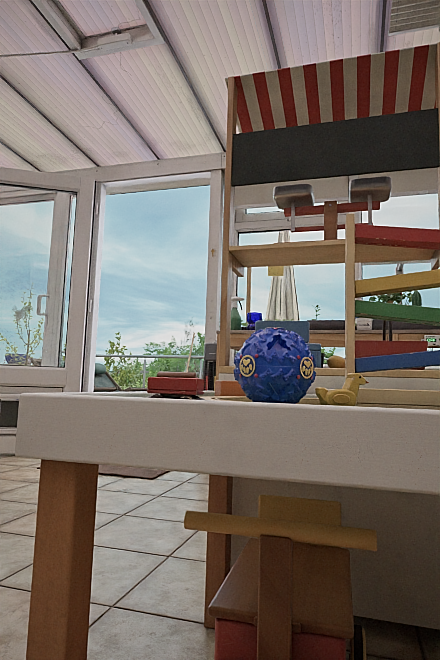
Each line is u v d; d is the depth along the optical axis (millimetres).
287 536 567
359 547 548
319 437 384
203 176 3289
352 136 1100
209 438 410
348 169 1093
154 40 2220
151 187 3573
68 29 2221
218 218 3151
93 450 441
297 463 386
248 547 842
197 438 413
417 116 1063
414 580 946
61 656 444
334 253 1144
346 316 769
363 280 774
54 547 460
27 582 1169
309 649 579
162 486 2298
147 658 863
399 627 1005
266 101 1255
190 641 925
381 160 1074
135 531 1593
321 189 3046
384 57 1109
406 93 1184
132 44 2251
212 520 593
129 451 430
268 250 1137
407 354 744
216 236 3139
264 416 399
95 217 3432
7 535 1514
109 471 2590
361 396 675
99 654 871
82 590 473
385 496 981
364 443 373
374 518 981
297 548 845
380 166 1073
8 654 862
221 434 407
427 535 950
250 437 400
